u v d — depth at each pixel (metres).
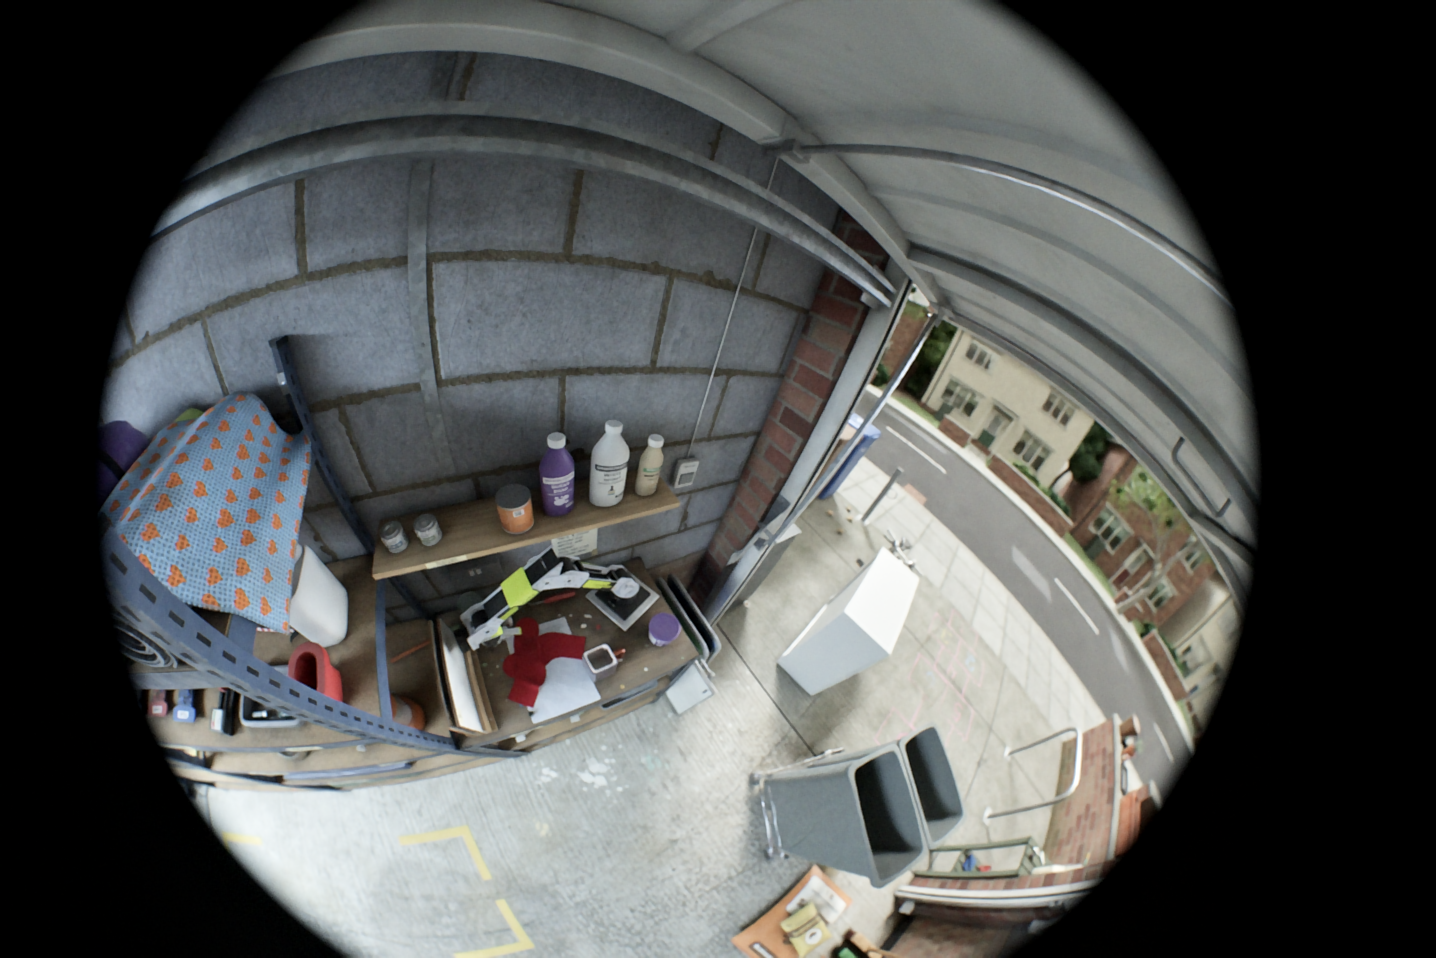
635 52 0.091
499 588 0.623
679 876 0.697
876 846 0.509
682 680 1.151
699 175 0.267
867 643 1.242
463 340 0.414
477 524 0.577
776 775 1.073
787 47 0.075
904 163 0.175
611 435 0.607
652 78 0.124
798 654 1.625
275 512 0.191
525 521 0.580
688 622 1.090
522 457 0.634
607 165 0.204
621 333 0.571
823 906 0.474
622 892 0.590
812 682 1.583
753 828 0.934
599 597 0.973
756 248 0.570
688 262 0.529
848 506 3.399
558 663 0.782
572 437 0.676
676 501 0.789
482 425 0.534
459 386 0.459
